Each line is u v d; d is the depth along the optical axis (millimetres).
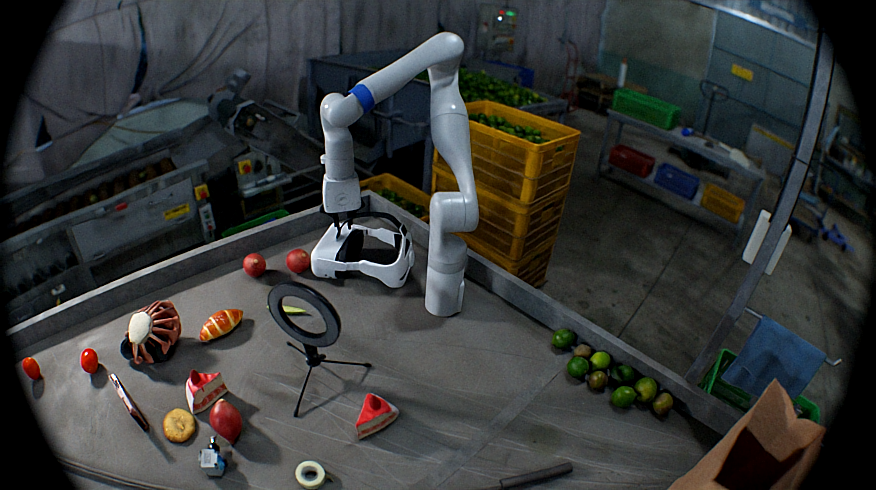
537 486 636
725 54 5289
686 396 751
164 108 2614
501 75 3807
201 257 1067
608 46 7095
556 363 911
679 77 6242
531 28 5442
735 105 5532
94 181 1846
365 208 1445
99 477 468
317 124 3859
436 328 996
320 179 2447
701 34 5509
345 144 930
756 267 582
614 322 2040
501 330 1002
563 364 908
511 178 1711
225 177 2409
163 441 606
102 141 2279
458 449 709
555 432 744
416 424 755
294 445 677
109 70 2016
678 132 2992
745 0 4512
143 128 2539
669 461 653
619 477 638
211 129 2285
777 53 4428
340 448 688
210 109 2117
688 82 6141
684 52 5942
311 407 762
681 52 5989
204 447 625
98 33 1796
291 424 718
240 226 2050
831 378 1478
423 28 4046
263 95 3250
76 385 635
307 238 1289
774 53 4476
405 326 994
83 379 659
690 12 5466
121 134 2398
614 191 3521
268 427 702
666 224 3063
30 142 1669
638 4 6186
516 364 907
